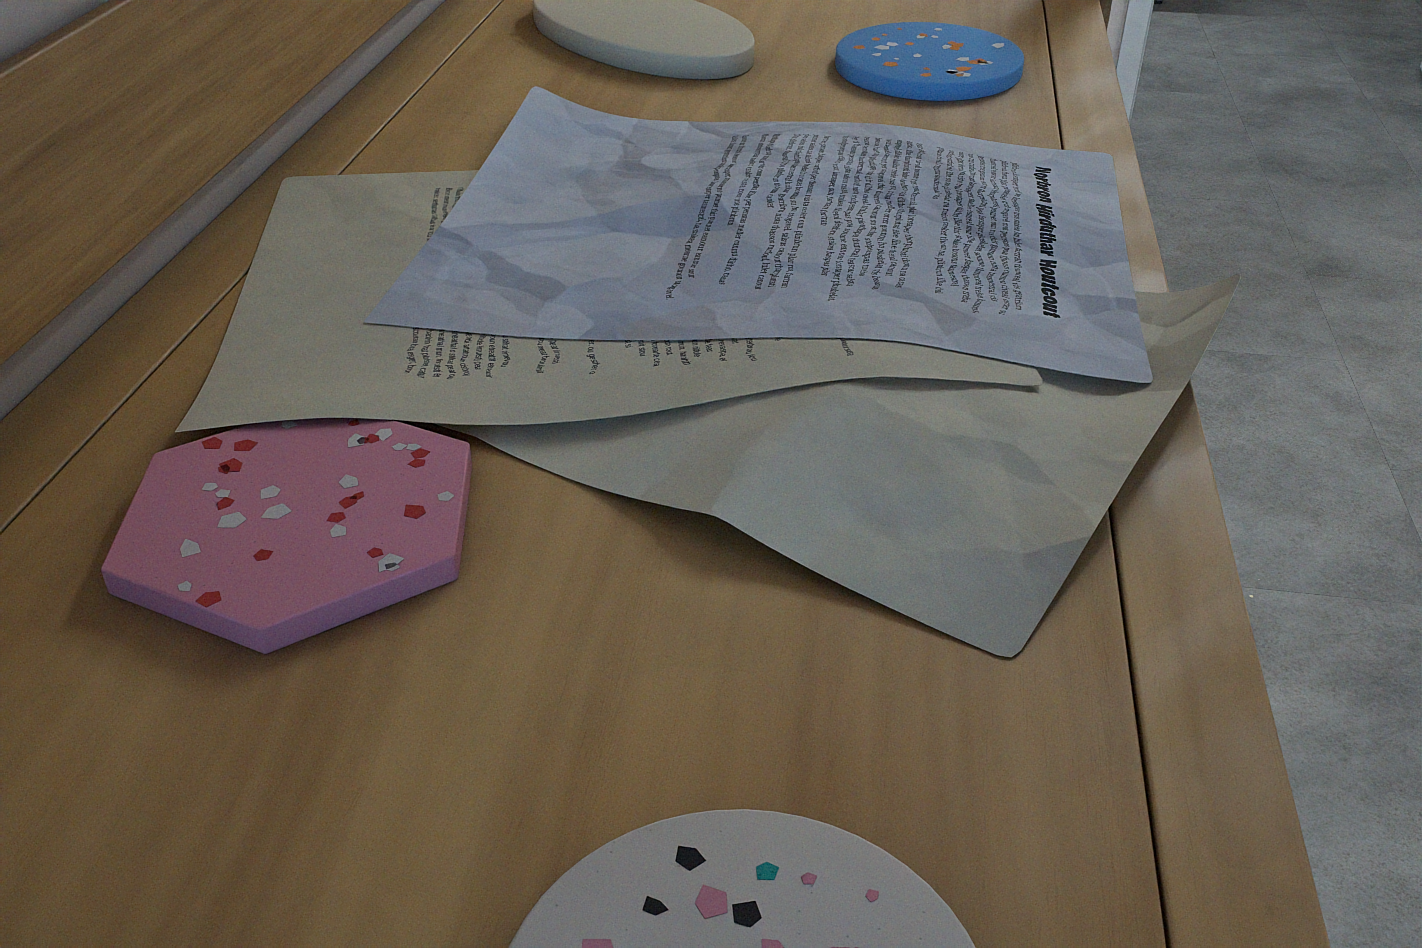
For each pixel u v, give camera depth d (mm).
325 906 292
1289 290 3661
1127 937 287
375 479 403
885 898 284
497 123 656
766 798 317
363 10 682
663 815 313
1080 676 350
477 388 455
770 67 723
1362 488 2930
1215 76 5010
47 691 344
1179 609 372
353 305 506
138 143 496
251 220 567
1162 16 5585
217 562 371
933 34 740
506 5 807
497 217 567
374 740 331
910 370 443
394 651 356
